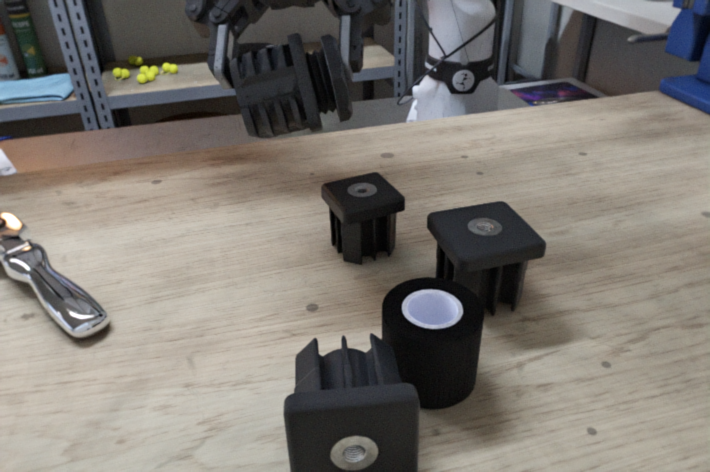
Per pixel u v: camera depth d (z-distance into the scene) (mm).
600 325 372
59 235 480
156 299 405
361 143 622
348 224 407
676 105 697
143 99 1783
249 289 413
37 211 515
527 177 548
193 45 2118
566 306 389
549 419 311
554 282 411
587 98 1807
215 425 313
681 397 321
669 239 454
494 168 565
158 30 2060
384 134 642
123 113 2173
